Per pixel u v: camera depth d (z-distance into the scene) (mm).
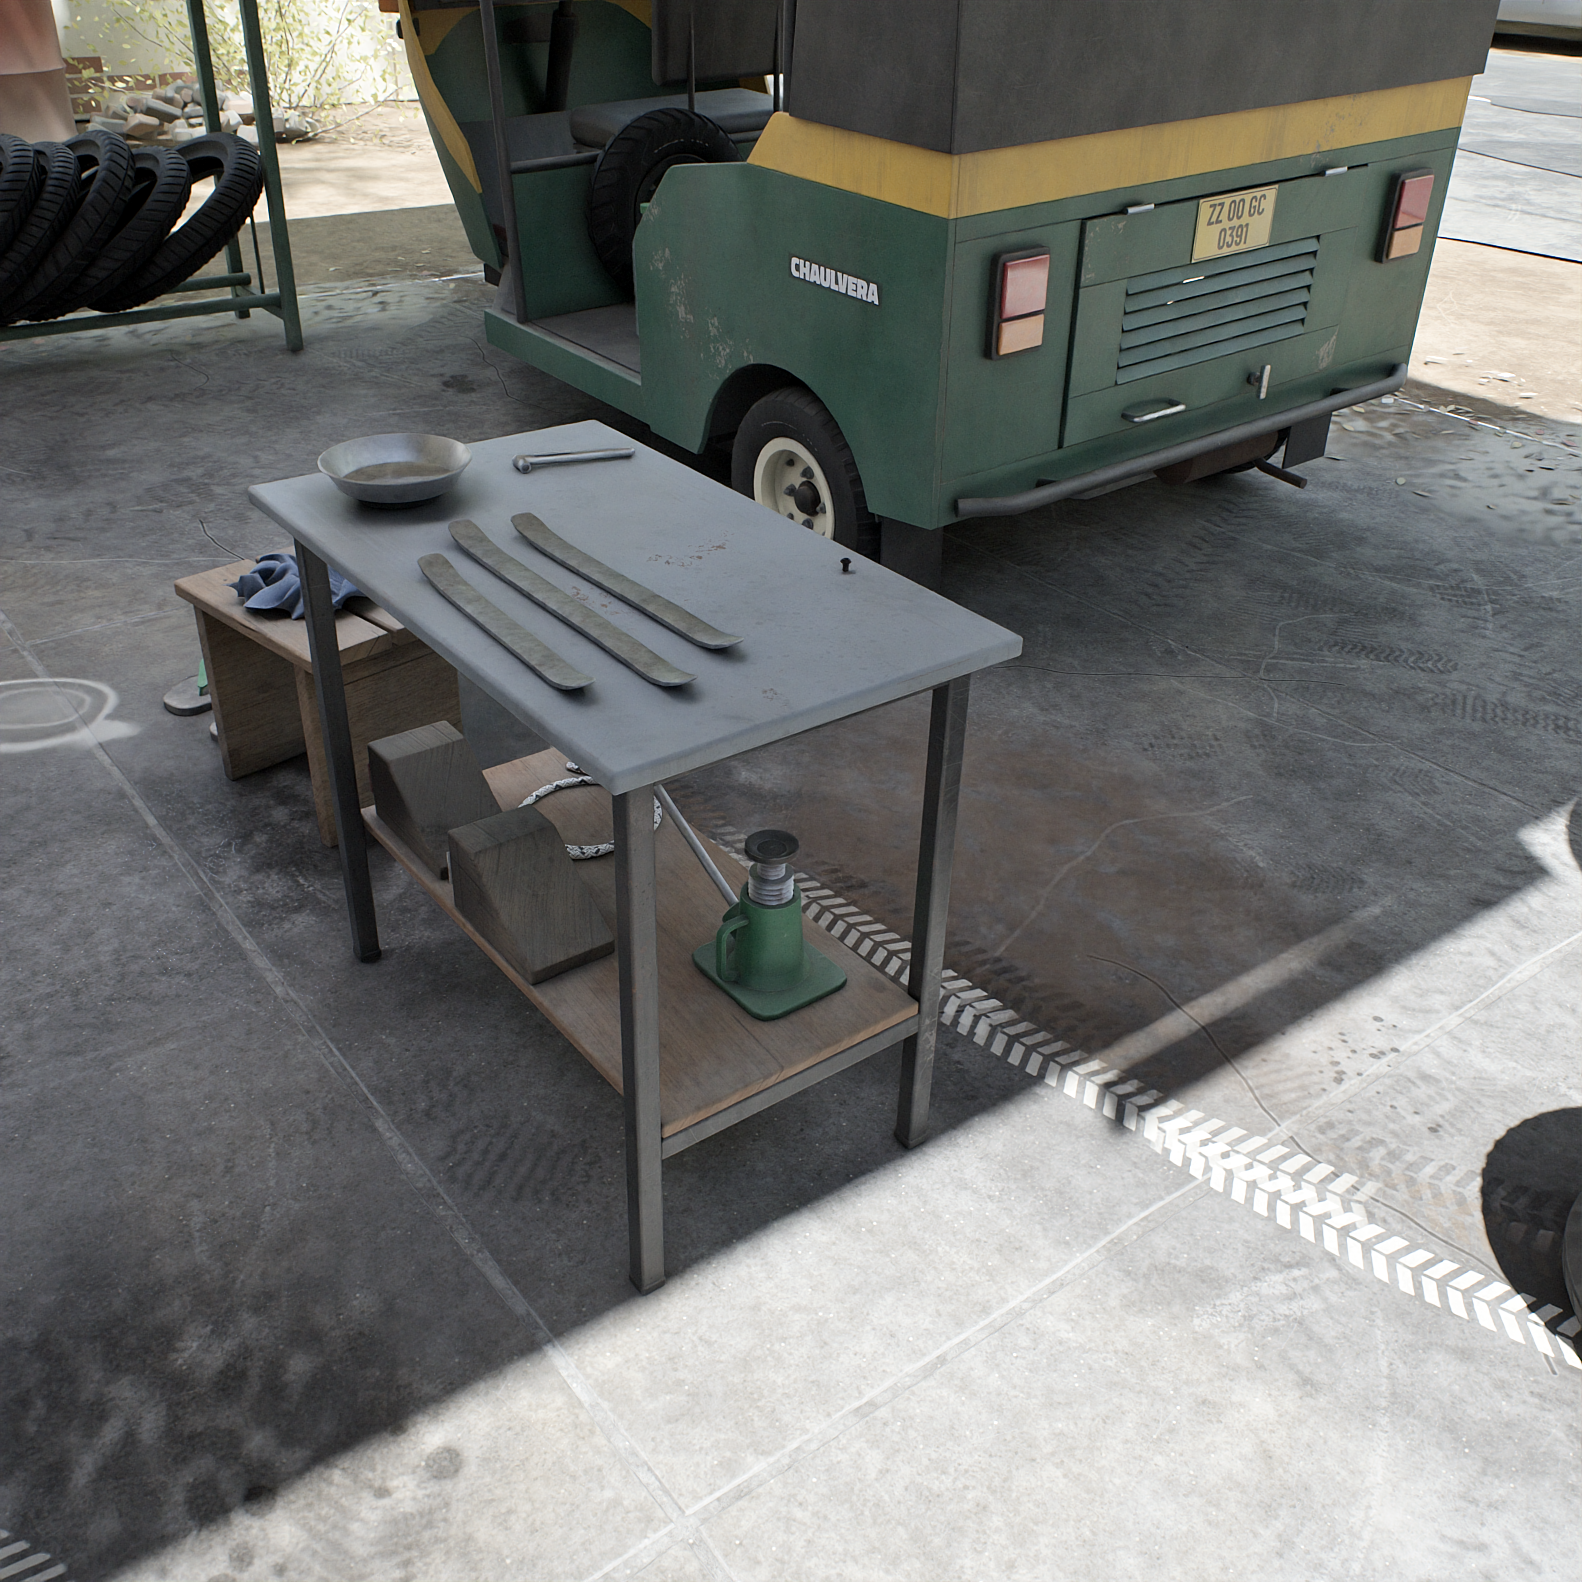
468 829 1616
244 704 2219
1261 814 2258
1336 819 2252
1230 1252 1542
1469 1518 1300
